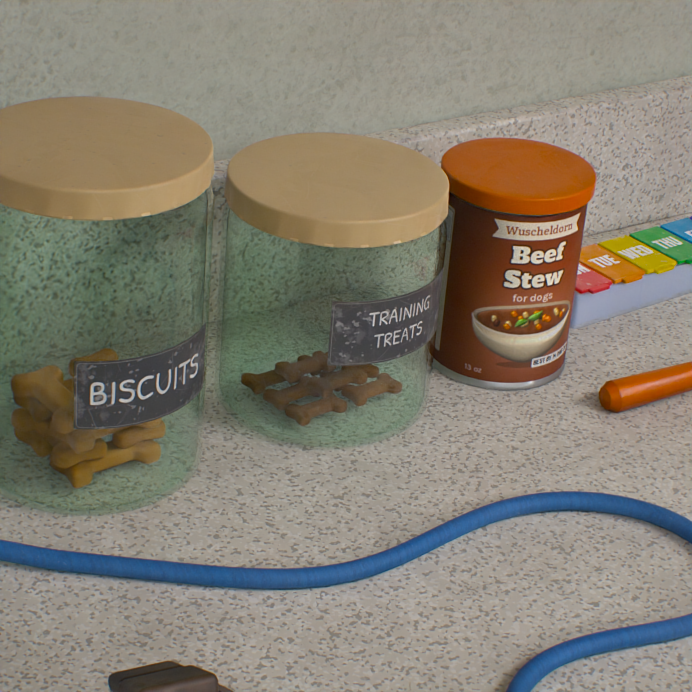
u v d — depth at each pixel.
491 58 1.118
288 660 0.805
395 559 0.863
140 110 0.888
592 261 1.109
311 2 1.029
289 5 1.022
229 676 0.793
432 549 0.879
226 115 1.032
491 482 0.939
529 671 0.795
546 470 0.953
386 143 0.980
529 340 1.008
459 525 0.889
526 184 0.978
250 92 1.034
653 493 0.941
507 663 0.814
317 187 0.924
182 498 0.907
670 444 0.983
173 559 0.863
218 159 1.042
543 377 1.025
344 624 0.830
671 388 1.012
